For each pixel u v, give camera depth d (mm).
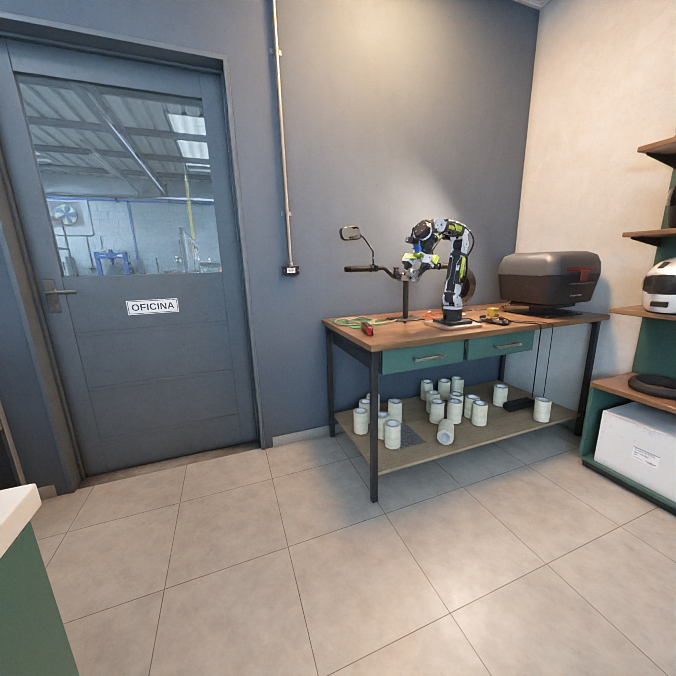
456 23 1820
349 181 1789
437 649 923
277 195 1666
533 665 882
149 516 1446
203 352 1807
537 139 2102
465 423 1887
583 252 1717
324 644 943
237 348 1871
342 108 1692
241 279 1790
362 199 1840
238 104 1516
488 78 1969
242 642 953
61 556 1255
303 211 1732
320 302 1880
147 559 1232
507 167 2165
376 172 1836
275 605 1054
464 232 1495
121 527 1388
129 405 1726
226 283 1772
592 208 1839
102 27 1287
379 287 2003
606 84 1711
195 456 1894
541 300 1712
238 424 1974
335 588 1104
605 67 1707
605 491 1528
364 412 1780
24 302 1389
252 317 1764
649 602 1034
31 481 1536
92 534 1355
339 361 2011
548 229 2098
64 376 1588
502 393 2069
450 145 1972
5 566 292
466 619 999
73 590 1120
